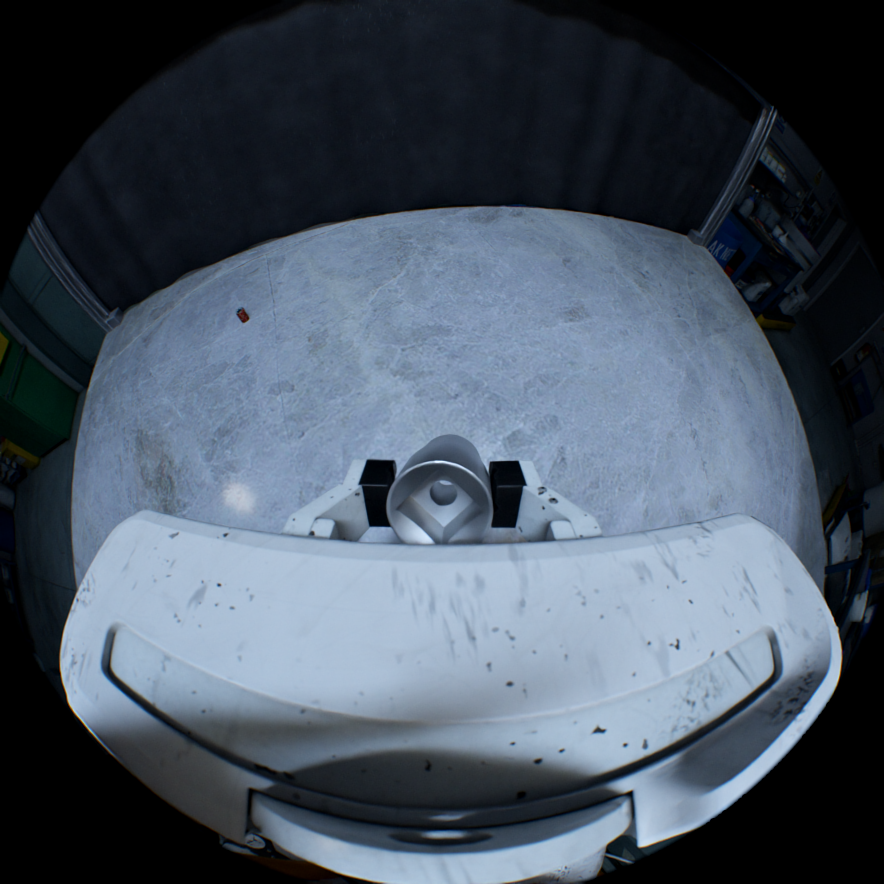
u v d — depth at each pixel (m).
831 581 0.607
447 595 0.053
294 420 0.395
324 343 0.436
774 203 0.897
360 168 0.446
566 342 0.450
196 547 0.056
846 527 0.638
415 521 0.094
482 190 0.536
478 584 0.055
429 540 0.093
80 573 0.268
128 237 0.316
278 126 0.292
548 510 0.087
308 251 0.511
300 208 0.487
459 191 0.538
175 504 0.346
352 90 0.272
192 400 0.401
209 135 0.238
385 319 0.452
